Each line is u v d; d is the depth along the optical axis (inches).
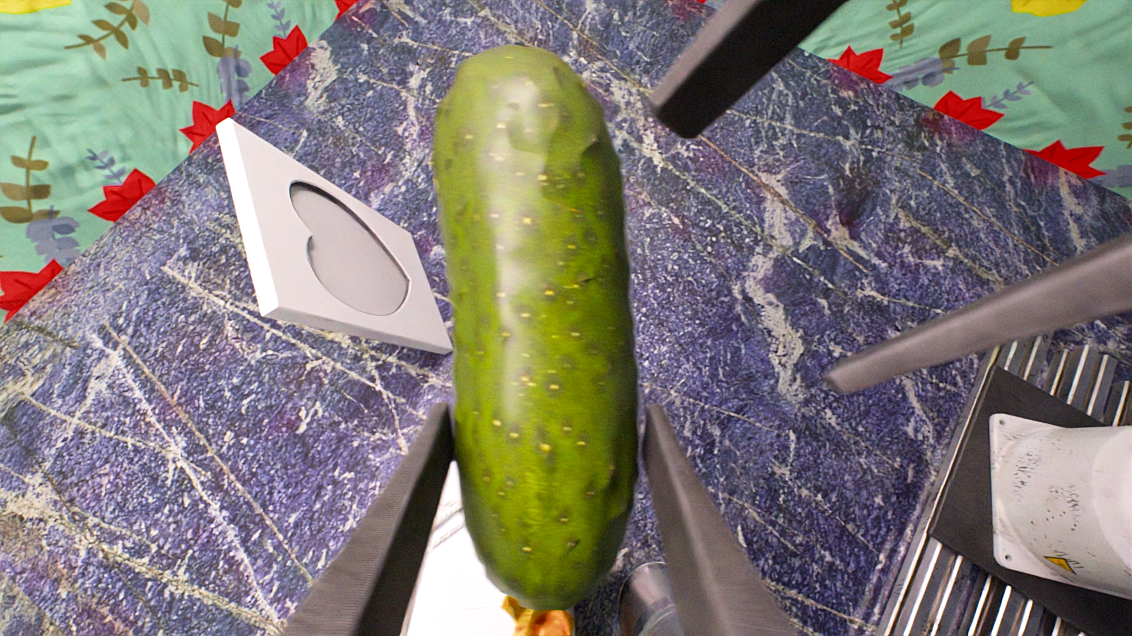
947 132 20.19
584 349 3.44
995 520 13.90
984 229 18.70
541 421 3.37
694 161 19.75
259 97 20.87
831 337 17.29
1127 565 11.00
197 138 19.84
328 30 22.12
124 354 17.14
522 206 3.38
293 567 14.92
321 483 15.72
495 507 3.54
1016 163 19.69
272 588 14.73
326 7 21.57
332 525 15.31
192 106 19.01
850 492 15.59
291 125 20.38
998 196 19.18
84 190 17.42
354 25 22.21
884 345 2.33
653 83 21.07
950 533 13.89
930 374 16.85
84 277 18.12
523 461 3.39
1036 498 12.87
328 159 19.82
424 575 10.64
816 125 20.32
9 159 15.23
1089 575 12.20
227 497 15.58
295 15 20.56
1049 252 18.37
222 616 14.49
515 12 22.45
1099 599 13.34
